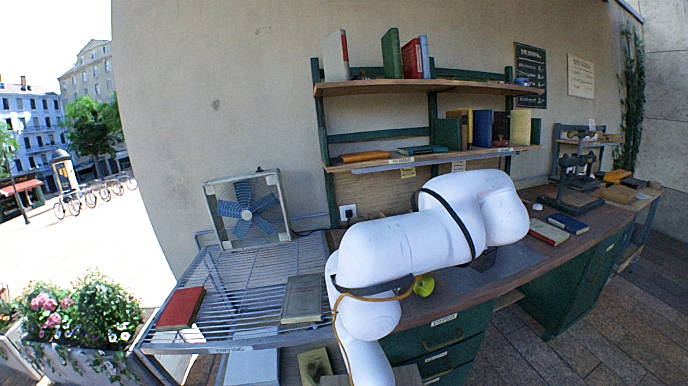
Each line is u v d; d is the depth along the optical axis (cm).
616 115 149.5
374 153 90.4
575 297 85.9
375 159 88.7
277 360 88.8
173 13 72.4
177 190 98.3
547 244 74.4
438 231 24.2
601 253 79.4
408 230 23.7
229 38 82.8
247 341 51.2
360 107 104.8
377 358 35.3
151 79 79.8
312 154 107.3
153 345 46.5
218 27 80.0
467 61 106.9
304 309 58.9
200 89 87.1
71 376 67.9
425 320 56.3
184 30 76.5
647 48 129.5
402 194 117.8
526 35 107.6
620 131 153.0
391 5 91.1
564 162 92.6
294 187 110.4
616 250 86.2
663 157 145.7
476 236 25.2
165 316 55.3
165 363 94.1
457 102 113.2
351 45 94.6
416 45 77.0
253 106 94.9
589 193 114.4
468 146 94.7
